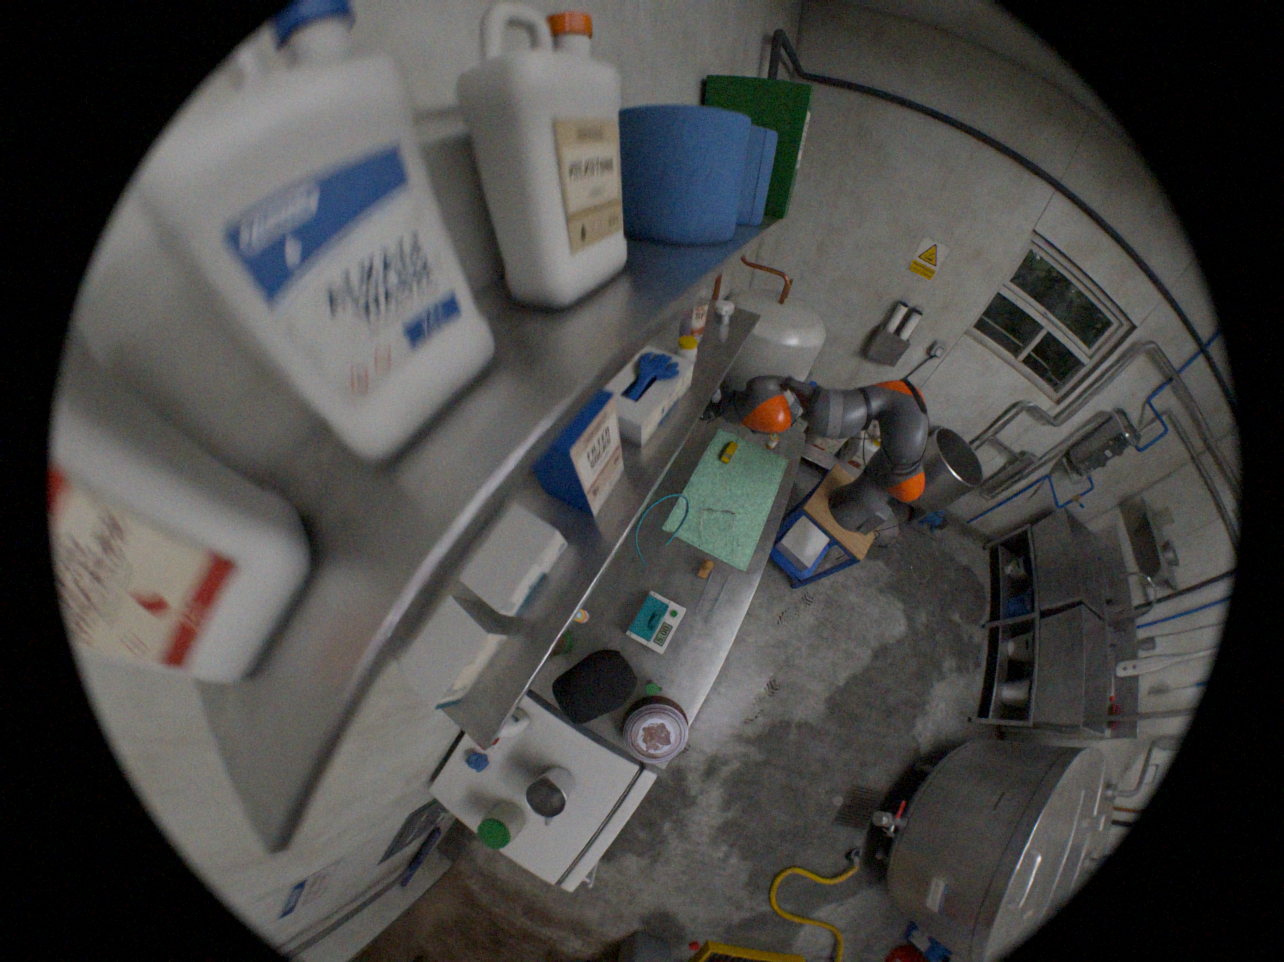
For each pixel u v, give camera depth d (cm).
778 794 107.4
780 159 40.0
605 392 38.3
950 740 103.4
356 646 10.3
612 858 90.0
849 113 58.5
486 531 49.3
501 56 6.4
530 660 38.8
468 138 15.9
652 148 23.6
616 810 57.8
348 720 9.1
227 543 6.6
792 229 121.4
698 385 67.5
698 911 67.9
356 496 14.8
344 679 9.3
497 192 15.4
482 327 17.8
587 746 67.8
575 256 21.2
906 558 175.8
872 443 171.9
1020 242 51.9
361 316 10.1
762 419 74.4
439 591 43.4
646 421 53.0
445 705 31.0
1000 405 112.3
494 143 11.9
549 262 20.2
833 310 146.0
